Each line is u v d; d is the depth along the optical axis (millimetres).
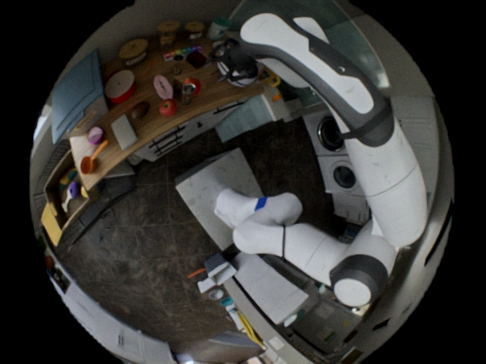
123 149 379
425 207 63
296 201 442
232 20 414
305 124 2045
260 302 954
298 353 380
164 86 425
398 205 93
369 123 87
